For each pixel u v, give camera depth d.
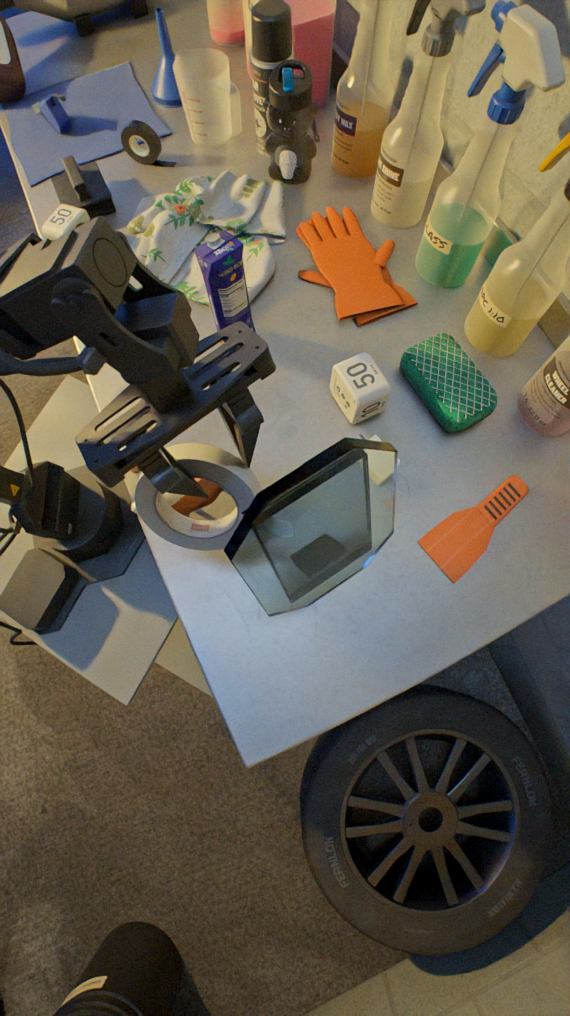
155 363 0.248
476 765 1.092
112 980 0.954
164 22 0.675
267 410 0.593
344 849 1.041
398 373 0.602
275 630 0.523
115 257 0.223
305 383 0.602
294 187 0.701
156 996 0.975
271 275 0.636
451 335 0.617
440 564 0.531
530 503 0.552
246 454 0.385
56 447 0.788
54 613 0.693
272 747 0.490
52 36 0.853
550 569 0.530
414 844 1.049
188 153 0.734
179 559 0.547
